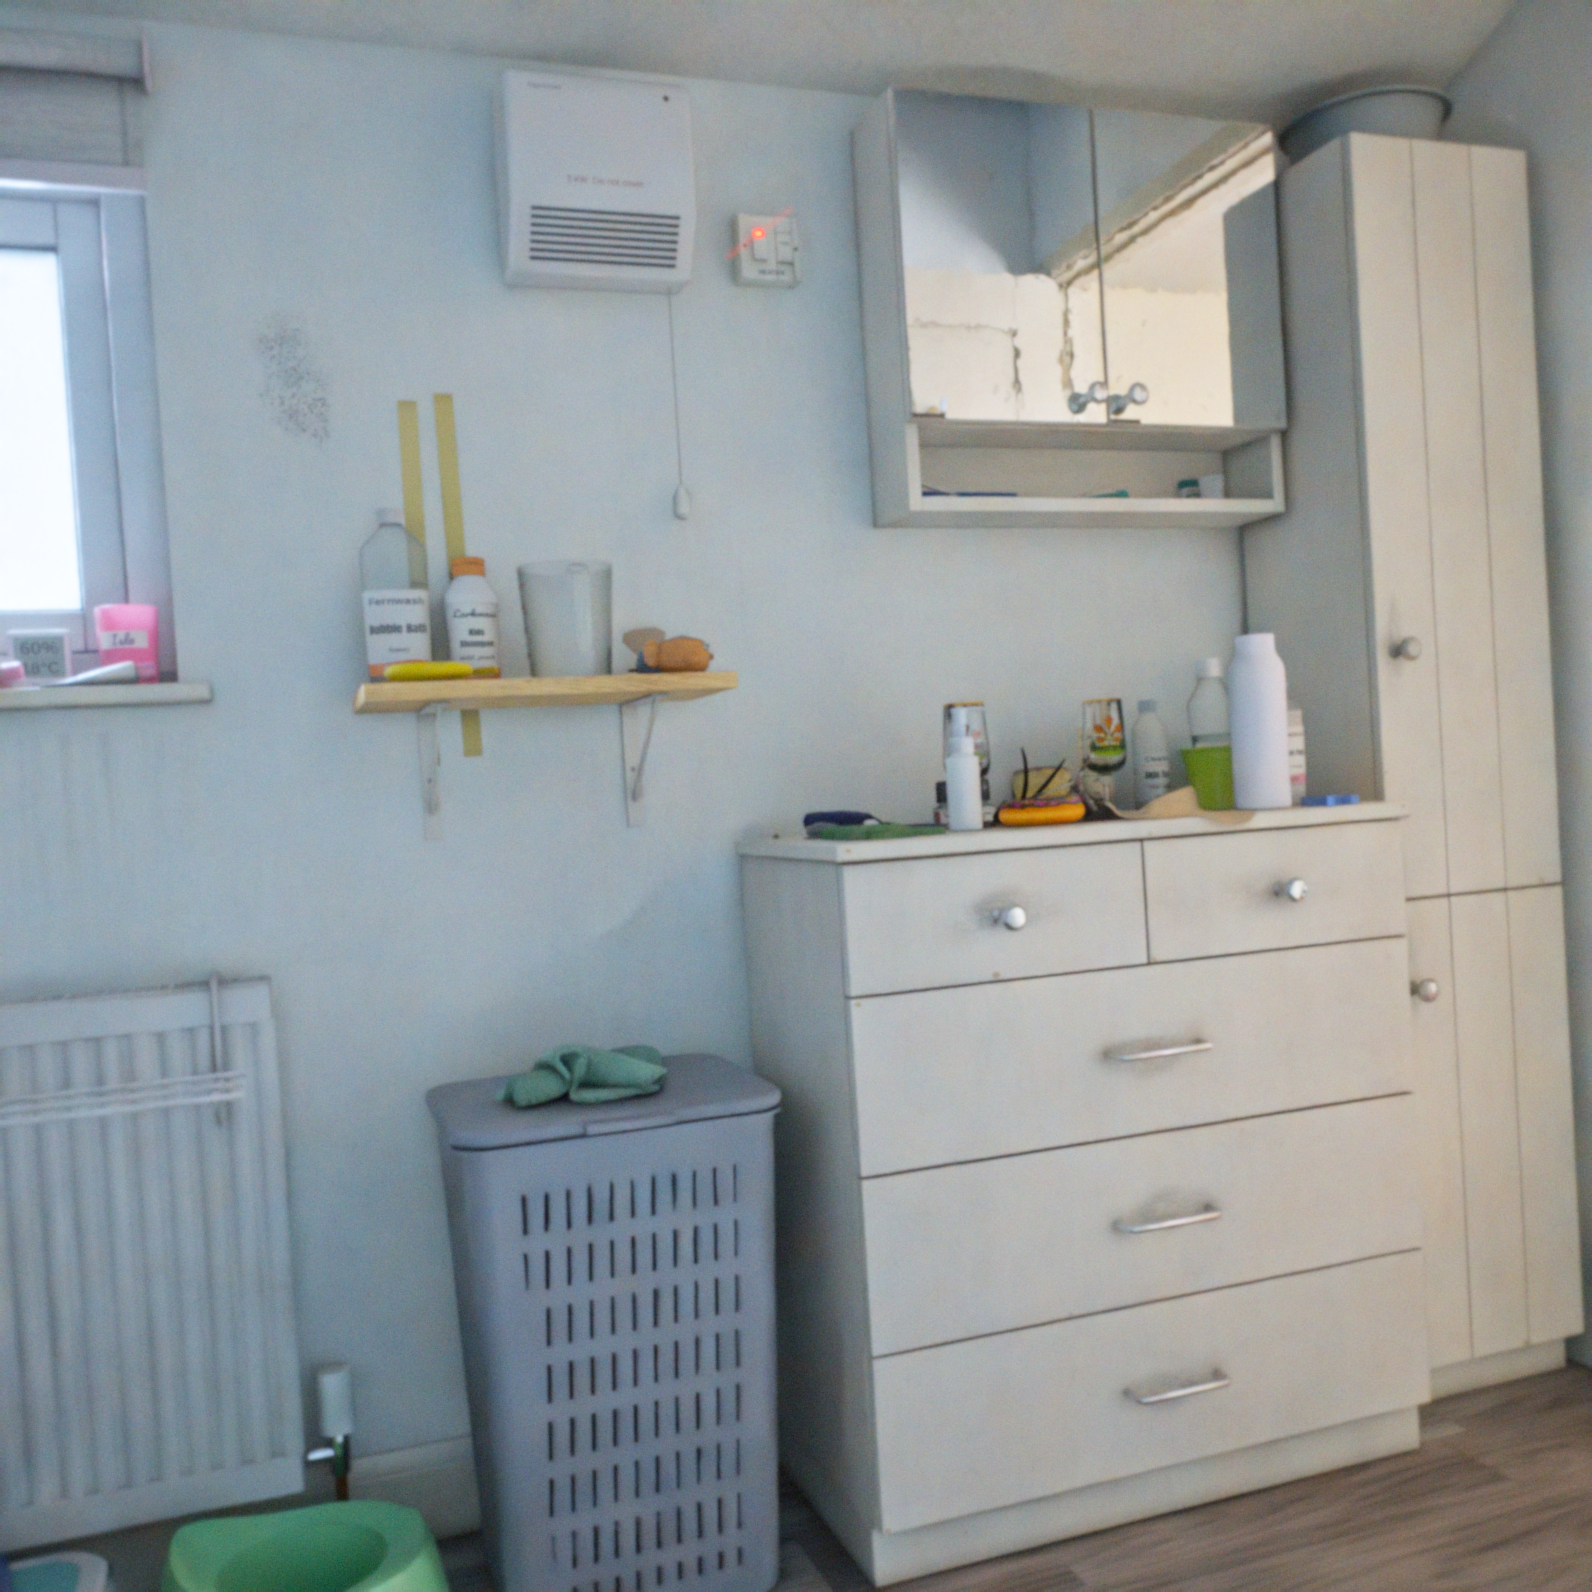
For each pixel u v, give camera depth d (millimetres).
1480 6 2165
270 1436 1751
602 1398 1646
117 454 1909
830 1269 1793
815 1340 1863
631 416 1994
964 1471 1724
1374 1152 1919
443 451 1910
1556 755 2189
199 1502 1723
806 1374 1905
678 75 2015
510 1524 1623
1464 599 2093
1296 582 2188
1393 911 1929
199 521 1815
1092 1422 1780
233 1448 1736
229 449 1826
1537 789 2138
